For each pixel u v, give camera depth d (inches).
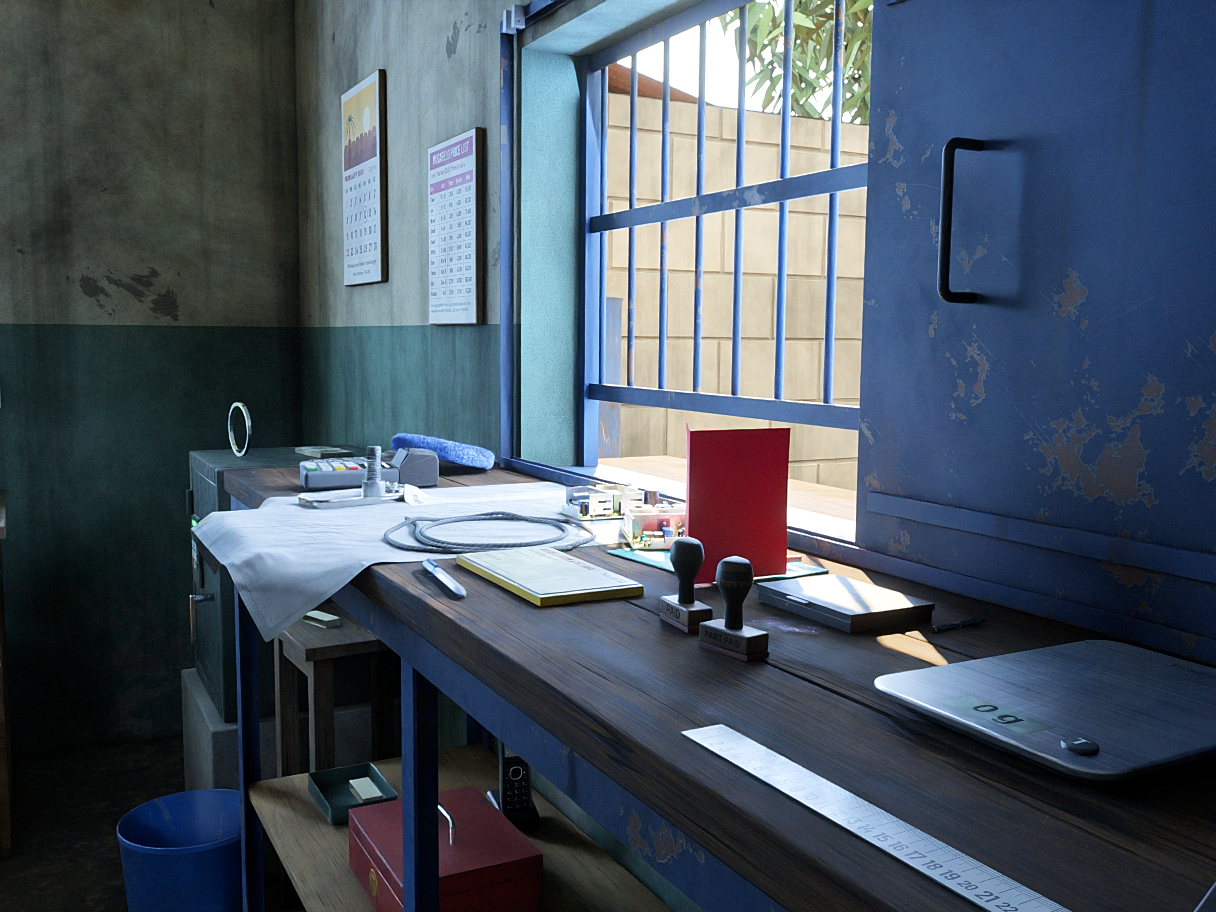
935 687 26.03
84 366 120.41
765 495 40.56
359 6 103.79
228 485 70.74
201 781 97.06
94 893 92.19
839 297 168.06
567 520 51.96
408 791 40.71
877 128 41.94
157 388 124.10
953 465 39.25
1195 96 30.71
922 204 40.05
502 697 31.23
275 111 127.07
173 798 85.54
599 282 73.99
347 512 55.03
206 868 77.50
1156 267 31.98
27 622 120.24
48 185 117.10
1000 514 37.46
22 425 118.16
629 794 25.41
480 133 78.07
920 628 34.19
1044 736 22.87
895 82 41.00
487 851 57.16
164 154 122.07
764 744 24.27
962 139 36.98
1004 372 37.05
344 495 57.93
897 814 20.75
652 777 23.79
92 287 120.02
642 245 151.26
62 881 94.15
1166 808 21.15
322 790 72.95
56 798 110.91
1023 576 36.71
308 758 94.43
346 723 95.70
